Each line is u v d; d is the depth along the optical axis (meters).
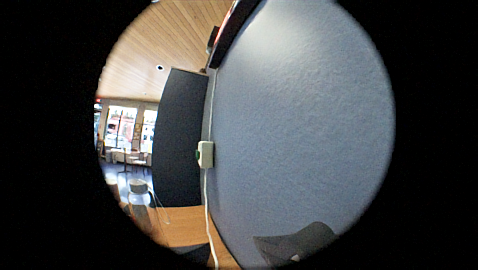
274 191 0.084
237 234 0.124
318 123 0.060
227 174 0.191
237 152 0.163
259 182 0.105
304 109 0.071
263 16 0.140
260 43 0.140
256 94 0.134
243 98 0.168
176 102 0.675
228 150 0.199
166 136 0.590
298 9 0.069
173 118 0.642
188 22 0.917
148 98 2.874
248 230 0.102
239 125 0.168
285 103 0.089
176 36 1.089
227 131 0.217
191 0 0.597
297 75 0.079
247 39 0.191
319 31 0.055
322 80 0.059
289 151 0.079
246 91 0.161
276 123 0.097
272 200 0.083
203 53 1.582
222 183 0.213
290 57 0.086
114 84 1.450
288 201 0.068
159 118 0.583
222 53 0.359
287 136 0.083
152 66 1.544
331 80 0.053
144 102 3.074
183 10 0.705
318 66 0.061
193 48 1.423
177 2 0.552
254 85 0.141
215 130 0.320
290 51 0.086
